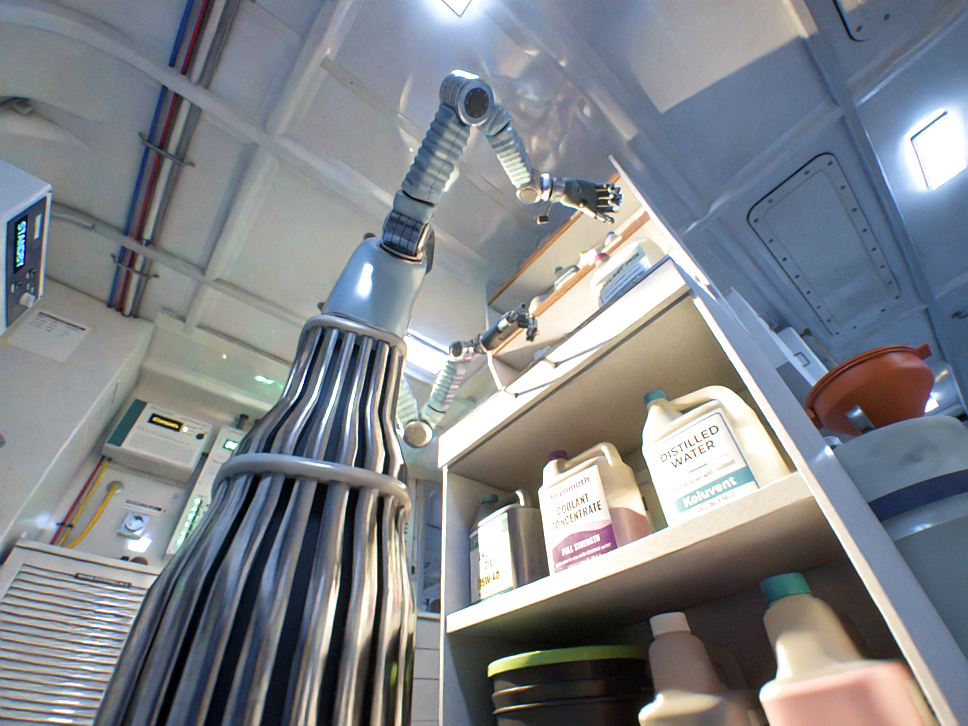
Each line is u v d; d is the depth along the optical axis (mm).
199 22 1208
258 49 1294
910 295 2245
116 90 1330
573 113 1504
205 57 1273
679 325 776
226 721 338
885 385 847
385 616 475
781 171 1699
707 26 1325
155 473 2146
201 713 338
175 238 1739
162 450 2096
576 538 728
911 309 2287
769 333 1477
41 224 1022
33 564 1319
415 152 1568
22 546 1321
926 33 1313
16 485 1360
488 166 1624
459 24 1291
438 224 1786
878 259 2033
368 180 1630
